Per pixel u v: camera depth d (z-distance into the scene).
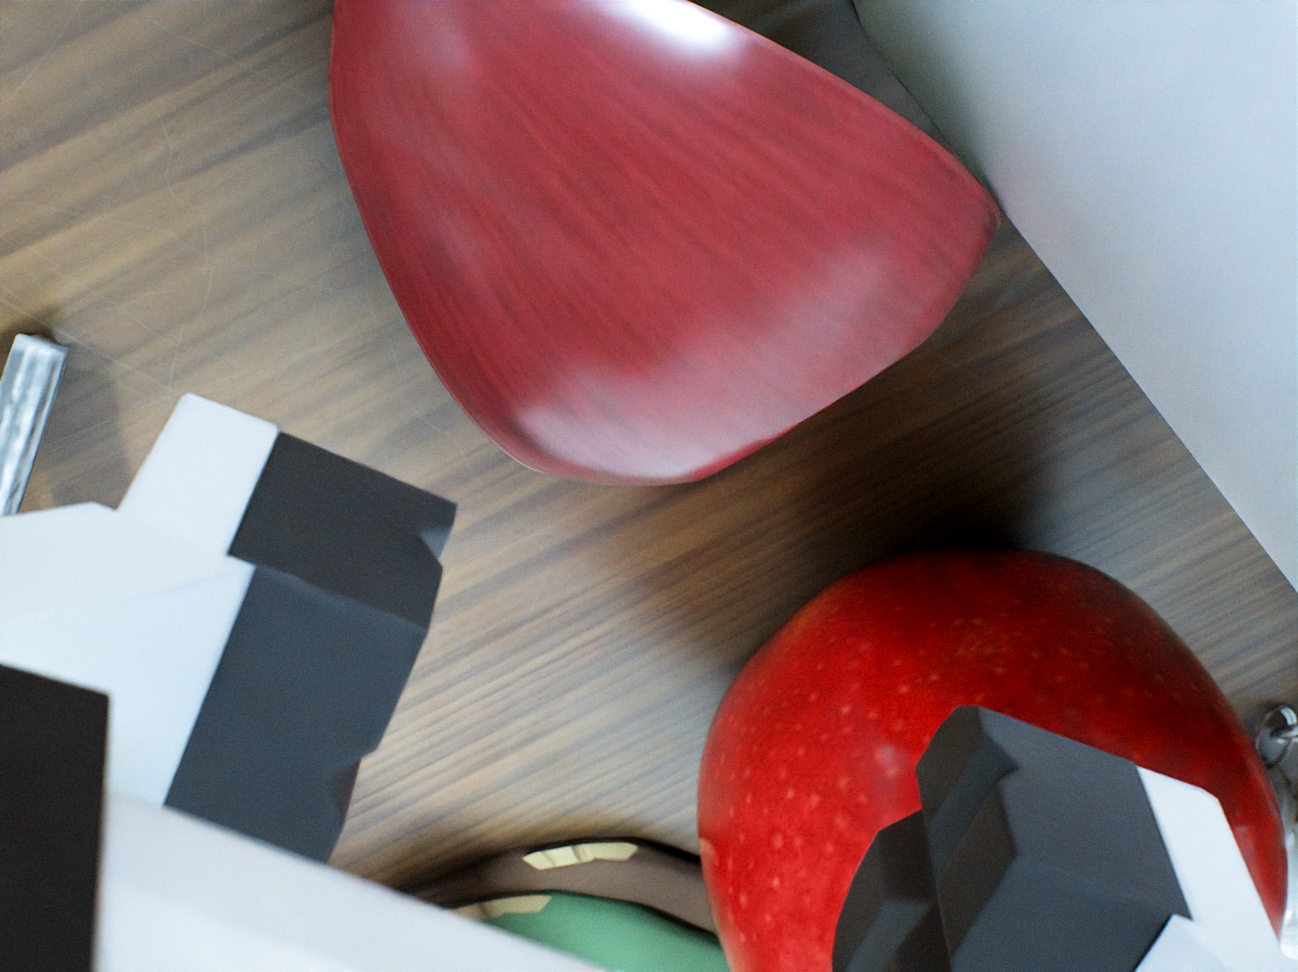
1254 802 0.271
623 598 0.289
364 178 0.192
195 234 0.214
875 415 0.274
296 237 0.219
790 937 0.268
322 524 0.098
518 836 0.332
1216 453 0.173
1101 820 0.104
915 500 0.292
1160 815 0.107
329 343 0.232
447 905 0.330
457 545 0.268
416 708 0.294
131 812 0.059
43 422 0.218
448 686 0.292
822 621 0.283
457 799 0.317
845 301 0.192
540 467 0.216
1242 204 0.164
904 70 0.208
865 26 0.214
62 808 0.054
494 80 0.182
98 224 0.209
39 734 0.058
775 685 0.282
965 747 0.110
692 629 0.300
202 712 0.095
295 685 0.094
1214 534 0.326
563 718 0.308
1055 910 0.099
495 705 0.300
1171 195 0.169
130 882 0.055
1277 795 0.380
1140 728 0.263
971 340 0.268
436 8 0.182
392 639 0.093
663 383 0.195
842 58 0.223
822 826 0.265
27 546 0.084
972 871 0.102
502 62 0.181
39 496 0.237
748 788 0.278
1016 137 0.187
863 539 0.296
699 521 0.280
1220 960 0.096
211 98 0.201
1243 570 0.338
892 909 0.112
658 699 0.312
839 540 0.294
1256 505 0.169
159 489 0.094
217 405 0.104
